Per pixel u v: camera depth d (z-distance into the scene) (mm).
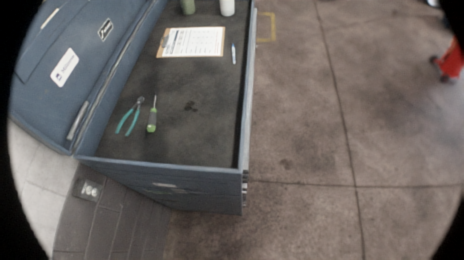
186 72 895
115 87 802
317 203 1794
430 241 1554
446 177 1858
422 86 2493
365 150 2045
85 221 750
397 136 2120
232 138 729
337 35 2997
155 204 1434
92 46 695
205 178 662
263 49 2825
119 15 828
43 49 481
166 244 1633
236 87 848
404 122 2210
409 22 3281
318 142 2099
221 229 1697
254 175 1931
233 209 1298
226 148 709
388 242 1596
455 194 1752
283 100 2375
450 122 2203
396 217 1699
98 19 703
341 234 1654
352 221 1704
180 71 898
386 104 2339
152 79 877
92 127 685
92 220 793
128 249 1071
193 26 1067
